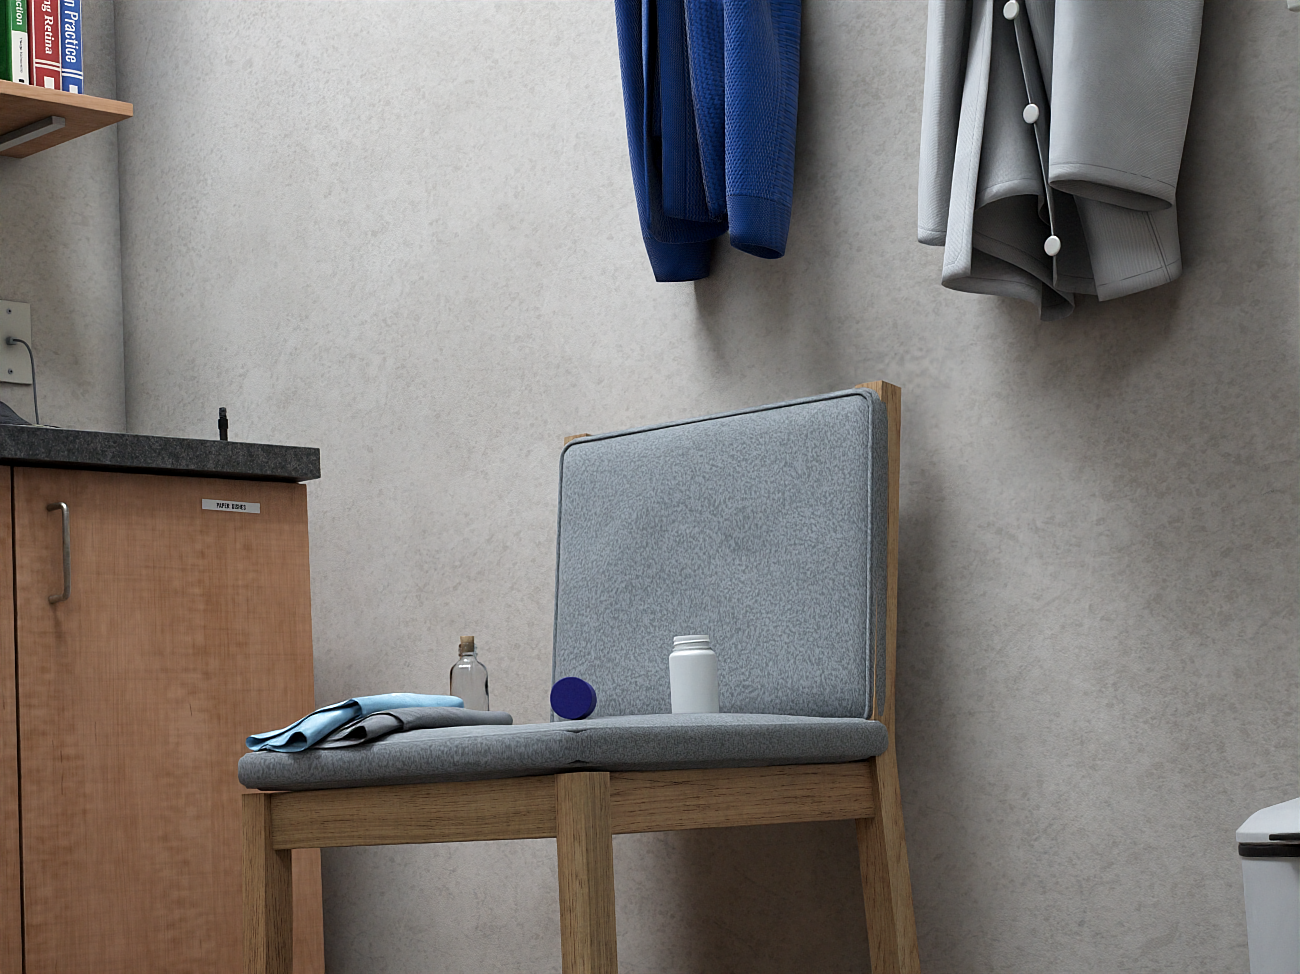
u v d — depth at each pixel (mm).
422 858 3228
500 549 3156
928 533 2700
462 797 2361
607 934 2252
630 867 2977
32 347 3625
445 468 3234
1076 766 2558
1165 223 2462
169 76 3687
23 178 3648
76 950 2913
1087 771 2549
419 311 3283
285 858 2540
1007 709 2619
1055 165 2395
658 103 2789
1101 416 2558
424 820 2392
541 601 3101
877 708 2594
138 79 3740
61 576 2958
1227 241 2468
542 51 3147
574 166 3098
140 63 3738
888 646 2620
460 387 3221
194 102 3642
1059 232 2521
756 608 2698
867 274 2774
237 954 3067
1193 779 2465
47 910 2892
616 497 2854
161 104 3697
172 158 3672
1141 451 2523
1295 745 2391
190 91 3649
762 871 2837
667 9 2797
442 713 2474
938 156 2532
